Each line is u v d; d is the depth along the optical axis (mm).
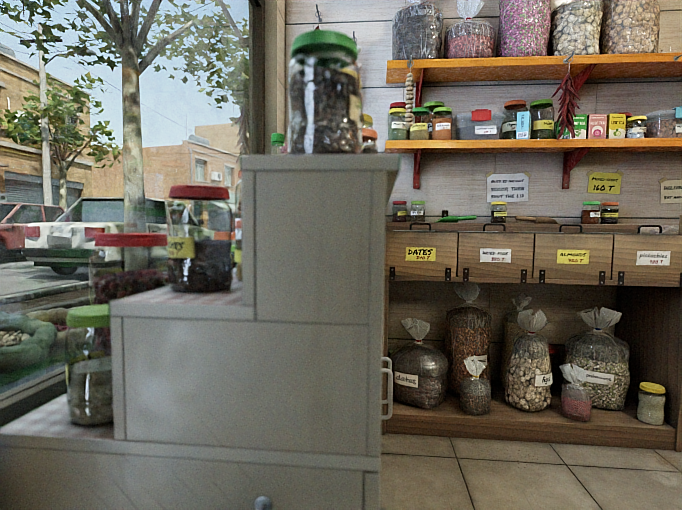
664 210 1949
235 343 475
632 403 1822
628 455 1558
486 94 1987
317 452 476
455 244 1605
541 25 1741
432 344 2105
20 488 517
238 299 511
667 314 1646
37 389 663
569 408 1658
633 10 1698
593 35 1723
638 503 1282
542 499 1296
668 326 1639
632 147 1834
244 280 468
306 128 475
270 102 1921
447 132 1797
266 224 460
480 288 2060
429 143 1786
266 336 470
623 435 1611
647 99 1920
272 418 477
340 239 453
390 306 2111
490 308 2063
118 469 501
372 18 2011
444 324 2091
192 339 479
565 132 1831
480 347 1828
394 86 2026
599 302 2010
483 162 2013
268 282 465
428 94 2013
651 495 1322
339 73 471
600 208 1976
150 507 501
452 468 1459
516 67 1809
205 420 485
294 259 460
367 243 451
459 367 1832
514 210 2015
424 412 1707
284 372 471
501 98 1981
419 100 2005
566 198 1988
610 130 1779
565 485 1369
